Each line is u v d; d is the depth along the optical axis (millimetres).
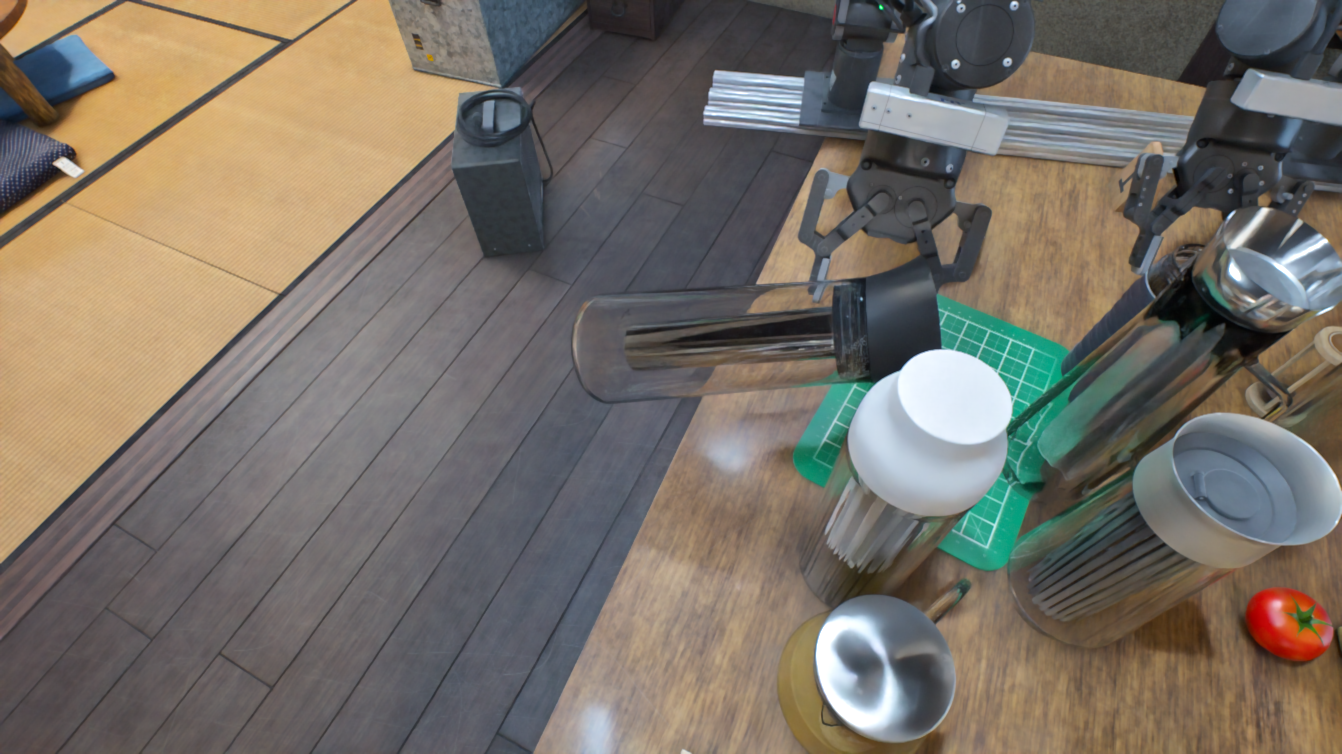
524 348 1550
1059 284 776
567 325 1587
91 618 1204
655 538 607
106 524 1307
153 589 1235
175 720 1105
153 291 1679
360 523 1306
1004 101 958
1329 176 842
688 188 1863
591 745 511
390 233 1776
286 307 1631
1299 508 369
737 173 1897
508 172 1509
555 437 1411
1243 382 692
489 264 1707
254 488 1353
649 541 605
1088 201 858
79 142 2060
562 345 1552
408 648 1169
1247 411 672
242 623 1198
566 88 2162
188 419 1448
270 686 1144
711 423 675
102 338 1592
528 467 1371
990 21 377
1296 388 627
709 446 660
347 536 1291
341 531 1297
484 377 1504
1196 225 830
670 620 565
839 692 419
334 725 1099
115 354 1563
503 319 1601
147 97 2196
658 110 2083
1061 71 1033
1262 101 465
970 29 379
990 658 542
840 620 445
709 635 557
